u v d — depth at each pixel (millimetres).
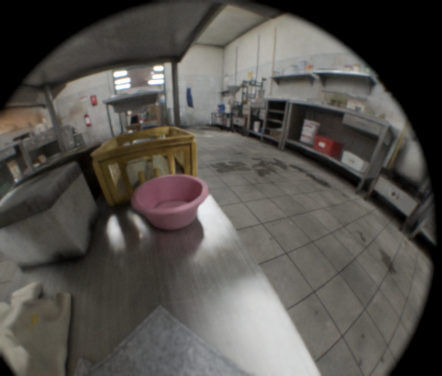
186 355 183
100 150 396
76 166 300
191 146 425
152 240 361
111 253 328
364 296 381
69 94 2267
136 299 251
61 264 293
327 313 371
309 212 789
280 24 967
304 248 587
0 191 867
